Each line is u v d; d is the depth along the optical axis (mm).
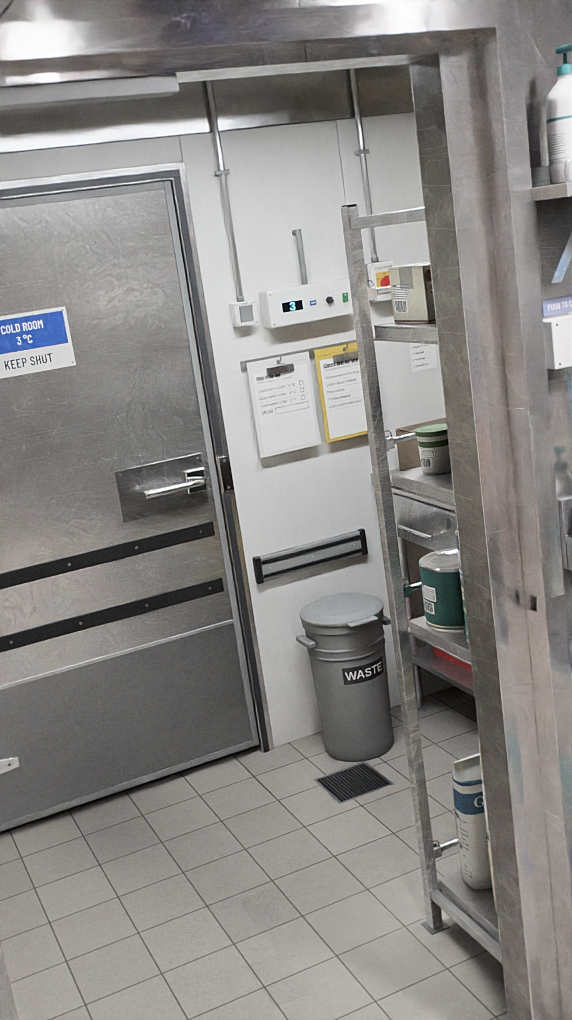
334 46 1746
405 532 3745
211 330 3528
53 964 2856
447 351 2011
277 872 3125
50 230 3265
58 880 3243
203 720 3753
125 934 2940
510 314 1933
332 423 3730
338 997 2584
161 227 3405
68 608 3485
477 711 2212
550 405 2044
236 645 3758
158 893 3106
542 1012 2300
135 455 3493
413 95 1923
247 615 3738
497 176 1877
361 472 3850
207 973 2735
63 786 3578
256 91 3462
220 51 1656
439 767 3585
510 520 2050
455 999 2523
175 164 3376
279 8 1633
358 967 2679
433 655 3936
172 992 2684
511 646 2101
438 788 3456
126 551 3527
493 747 2187
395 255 3763
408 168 3728
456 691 4131
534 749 2169
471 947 2693
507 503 2040
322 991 2612
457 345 1976
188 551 3626
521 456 2000
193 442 3569
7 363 3275
